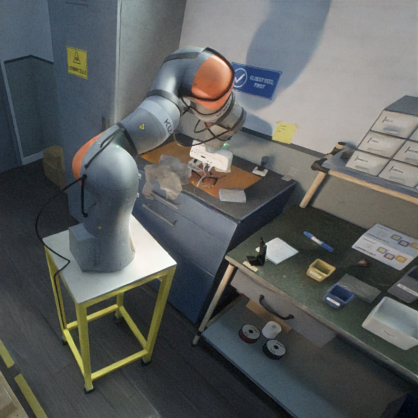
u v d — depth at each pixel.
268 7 1.287
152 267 1.139
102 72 1.597
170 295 2.024
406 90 1.086
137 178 0.900
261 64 1.399
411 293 1.061
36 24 2.660
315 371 1.571
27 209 3.021
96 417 1.662
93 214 1.012
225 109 1.076
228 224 1.358
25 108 3.247
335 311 1.077
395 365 0.948
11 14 2.669
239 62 1.470
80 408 1.700
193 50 0.890
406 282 1.058
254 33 1.367
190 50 0.895
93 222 1.023
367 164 1.107
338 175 1.184
